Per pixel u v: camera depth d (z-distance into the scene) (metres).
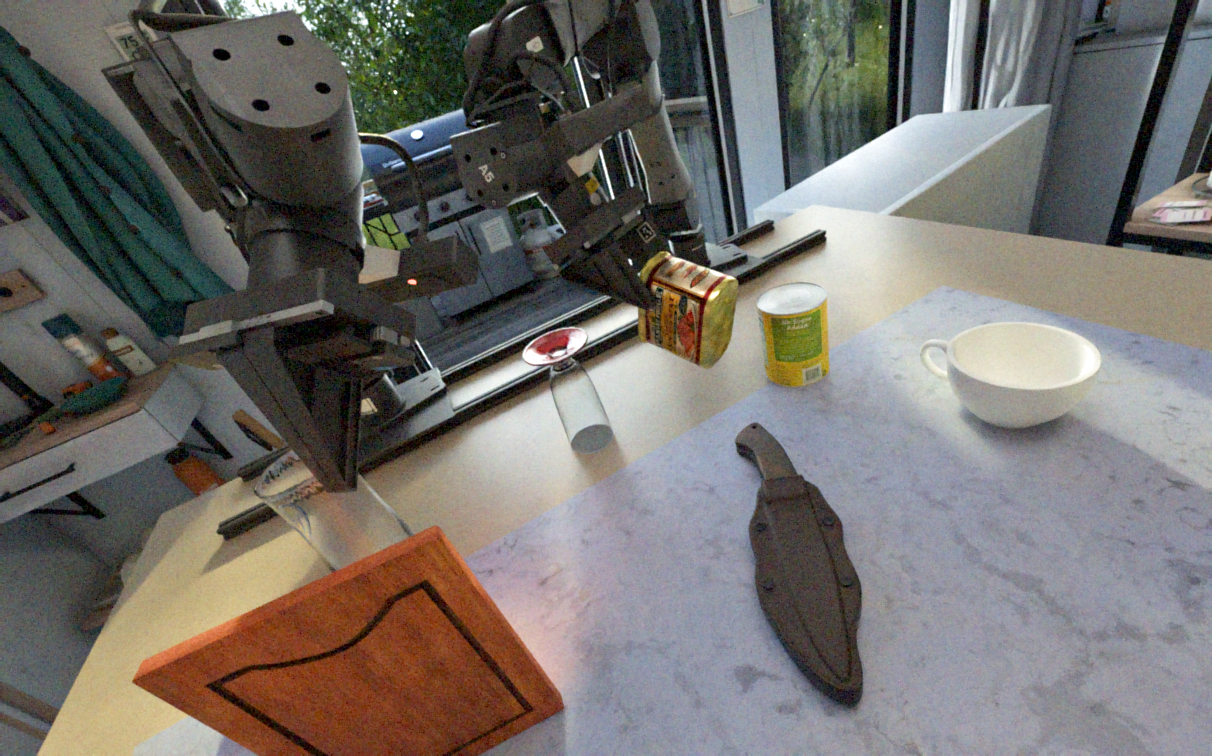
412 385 0.799
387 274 0.346
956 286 0.670
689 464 0.532
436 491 0.617
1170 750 0.263
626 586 0.432
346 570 0.251
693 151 4.982
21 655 1.124
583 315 0.903
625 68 0.630
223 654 0.241
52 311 1.171
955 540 0.386
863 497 0.440
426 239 0.377
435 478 0.640
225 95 0.213
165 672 0.235
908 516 0.413
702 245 0.846
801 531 0.404
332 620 0.254
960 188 1.166
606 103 0.418
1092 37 1.679
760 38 1.638
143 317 1.088
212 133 0.263
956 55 1.635
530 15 0.428
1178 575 0.326
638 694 0.358
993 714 0.294
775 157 1.853
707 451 0.540
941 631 0.337
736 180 1.836
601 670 0.379
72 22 1.005
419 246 0.357
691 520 0.471
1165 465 0.388
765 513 0.432
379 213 2.814
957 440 0.462
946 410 0.495
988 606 0.342
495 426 0.701
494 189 0.418
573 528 0.503
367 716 0.296
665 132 0.696
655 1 4.445
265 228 0.271
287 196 0.259
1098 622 0.317
